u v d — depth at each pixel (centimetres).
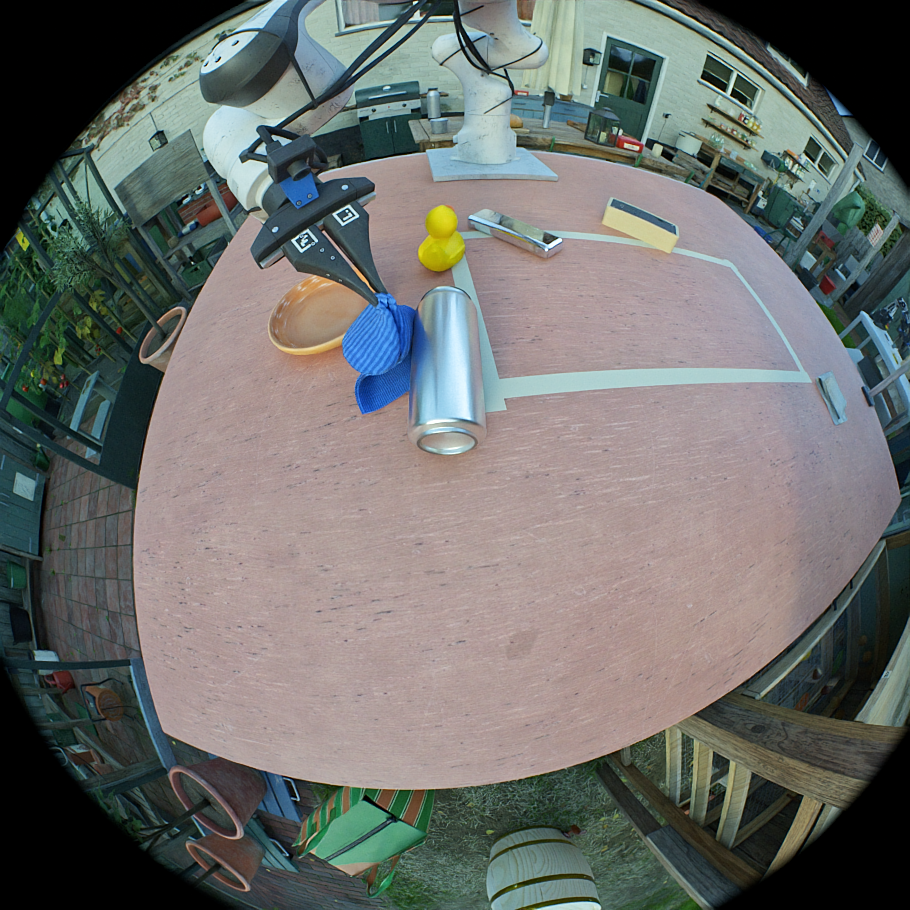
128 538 101.2
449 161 55.0
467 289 37.6
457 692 22.3
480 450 29.9
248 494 28.0
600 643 23.7
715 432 31.1
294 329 34.6
